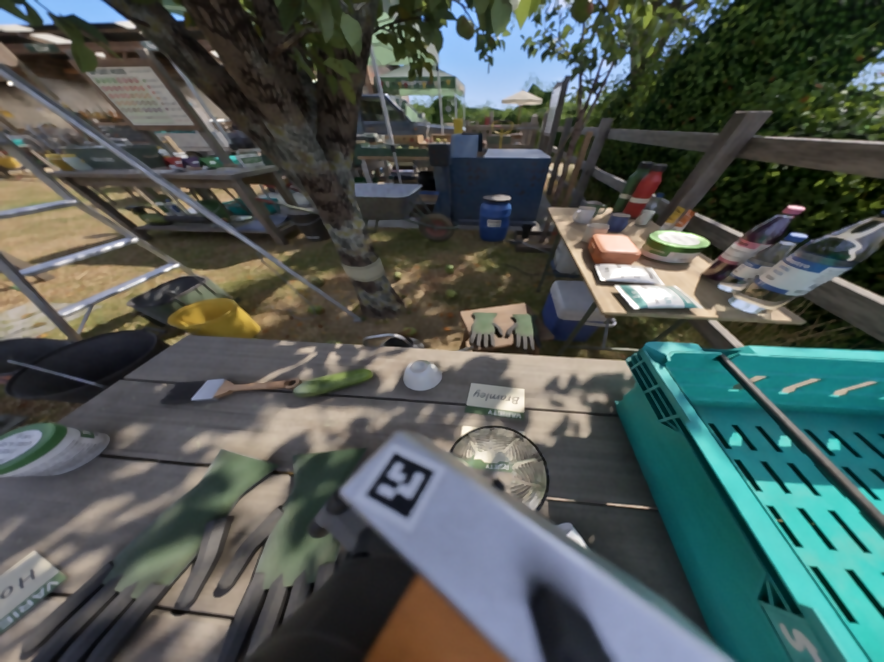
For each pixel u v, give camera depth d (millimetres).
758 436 387
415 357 527
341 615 68
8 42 7181
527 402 442
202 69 673
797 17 1726
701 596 251
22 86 681
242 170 2167
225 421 413
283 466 359
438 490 63
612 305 678
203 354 533
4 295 1828
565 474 351
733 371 295
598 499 328
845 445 383
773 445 383
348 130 836
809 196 1360
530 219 3096
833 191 1384
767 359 307
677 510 281
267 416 420
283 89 605
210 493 317
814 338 1277
